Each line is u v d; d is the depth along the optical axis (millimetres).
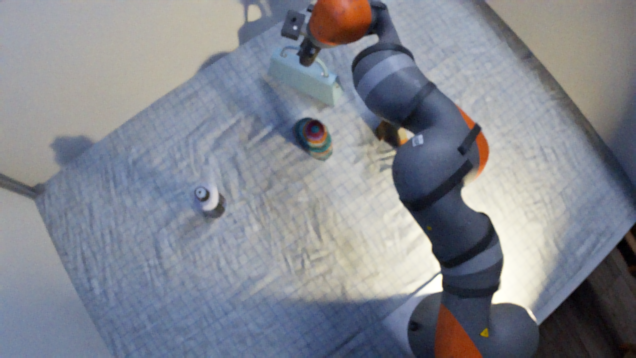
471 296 800
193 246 1305
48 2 808
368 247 1303
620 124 1263
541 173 1358
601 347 1869
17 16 776
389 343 1231
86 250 1299
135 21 1053
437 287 1258
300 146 1342
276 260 1294
